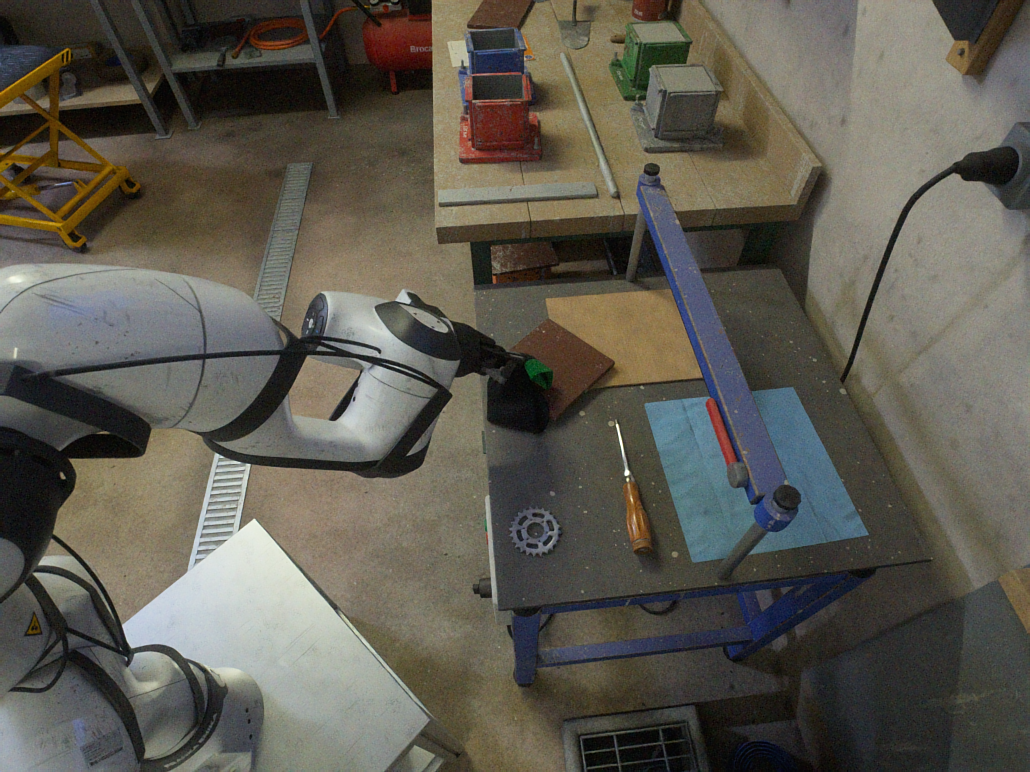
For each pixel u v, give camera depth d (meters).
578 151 1.171
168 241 2.329
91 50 2.901
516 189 1.081
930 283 0.804
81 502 1.633
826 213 1.035
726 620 1.429
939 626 0.830
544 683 1.348
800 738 1.271
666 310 1.033
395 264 2.226
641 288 1.072
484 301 1.055
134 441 0.344
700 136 1.173
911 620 0.896
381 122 2.862
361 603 1.462
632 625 1.425
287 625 0.868
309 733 0.782
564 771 1.241
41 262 2.264
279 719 0.792
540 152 1.145
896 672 0.932
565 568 0.760
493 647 1.397
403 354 0.566
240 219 2.408
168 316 0.350
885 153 0.869
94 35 2.973
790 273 1.177
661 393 0.928
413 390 0.577
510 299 1.058
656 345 0.984
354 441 0.568
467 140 1.177
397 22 2.763
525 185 1.088
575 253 1.956
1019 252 0.661
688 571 0.755
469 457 1.715
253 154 2.705
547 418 0.888
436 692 1.338
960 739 0.799
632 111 1.243
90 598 0.534
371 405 0.584
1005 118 0.660
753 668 1.361
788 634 1.307
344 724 0.789
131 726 0.497
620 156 1.159
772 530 0.589
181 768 0.679
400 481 1.669
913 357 0.851
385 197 2.486
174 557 1.535
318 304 0.601
